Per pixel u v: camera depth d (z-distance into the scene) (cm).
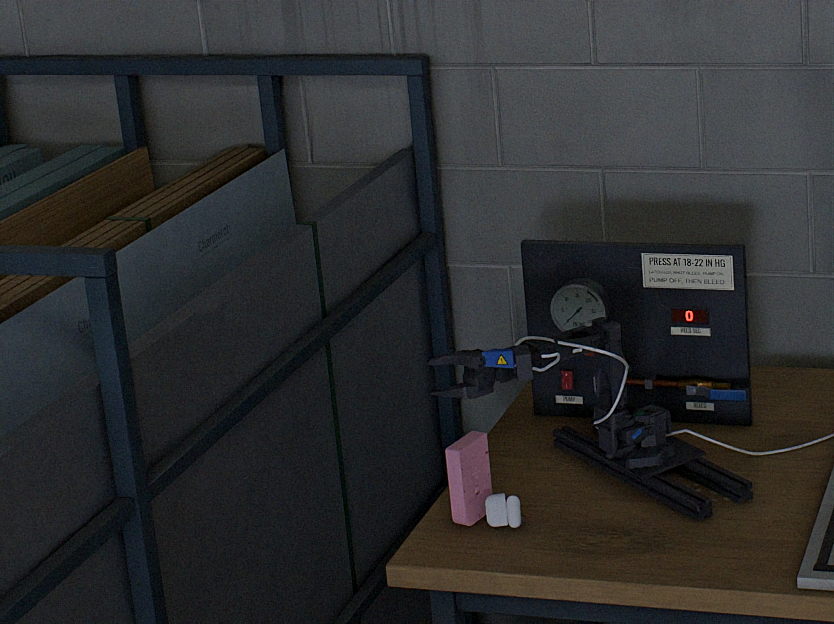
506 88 341.1
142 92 361.0
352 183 355.1
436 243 346.6
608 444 285.8
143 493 240.7
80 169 344.4
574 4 332.9
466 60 341.4
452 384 355.8
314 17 346.9
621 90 335.4
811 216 333.5
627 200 341.3
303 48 349.4
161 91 359.9
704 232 339.3
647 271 305.0
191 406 260.7
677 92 332.7
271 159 345.4
